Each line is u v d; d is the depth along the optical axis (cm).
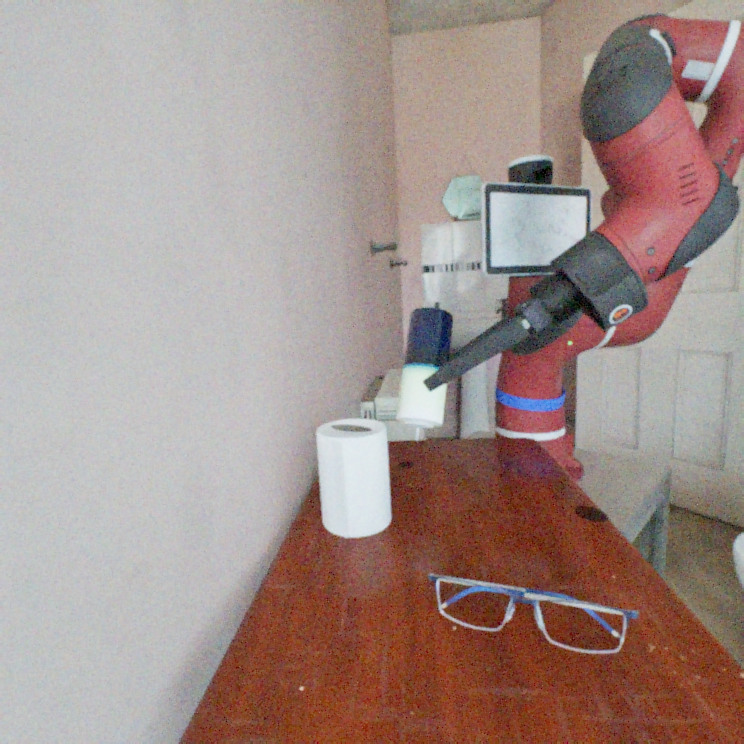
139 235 28.2
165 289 30.8
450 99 269.7
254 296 46.4
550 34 250.1
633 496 77.1
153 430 29.0
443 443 72.2
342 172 97.7
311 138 71.9
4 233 19.2
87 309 23.7
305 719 25.5
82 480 23.0
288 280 57.8
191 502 33.2
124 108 27.1
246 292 44.4
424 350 54.0
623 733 23.7
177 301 32.2
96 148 24.7
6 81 19.5
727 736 23.2
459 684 27.3
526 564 38.9
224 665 30.1
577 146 238.6
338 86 96.3
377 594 36.0
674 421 188.8
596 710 25.1
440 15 250.6
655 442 196.0
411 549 42.2
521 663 28.6
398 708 25.9
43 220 21.2
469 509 49.5
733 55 62.2
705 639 29.7
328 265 81.1
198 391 34.7
